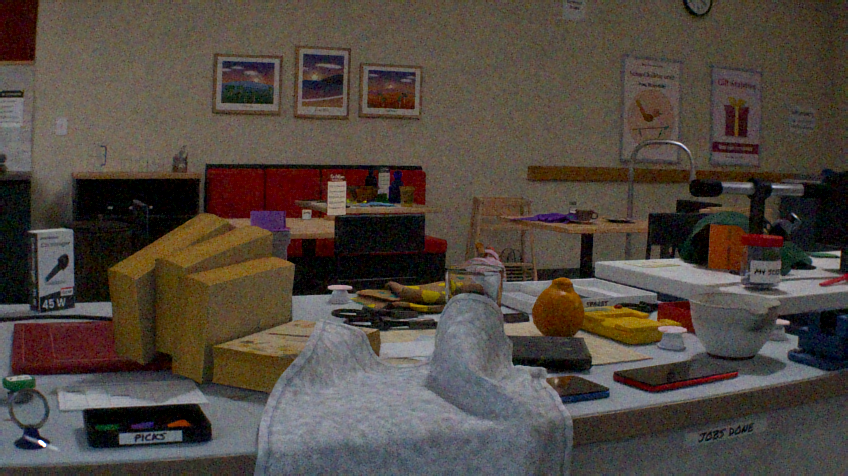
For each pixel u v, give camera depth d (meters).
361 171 6.543
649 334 1.226
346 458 0.780
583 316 1.232
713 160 8.035
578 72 7.357
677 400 0.944
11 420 0.774
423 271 6.440
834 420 1.091
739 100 8.111
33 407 0.822
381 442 0.795
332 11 6.448
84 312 1.310
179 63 6.029
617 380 1.019
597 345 1.200
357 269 6.232
